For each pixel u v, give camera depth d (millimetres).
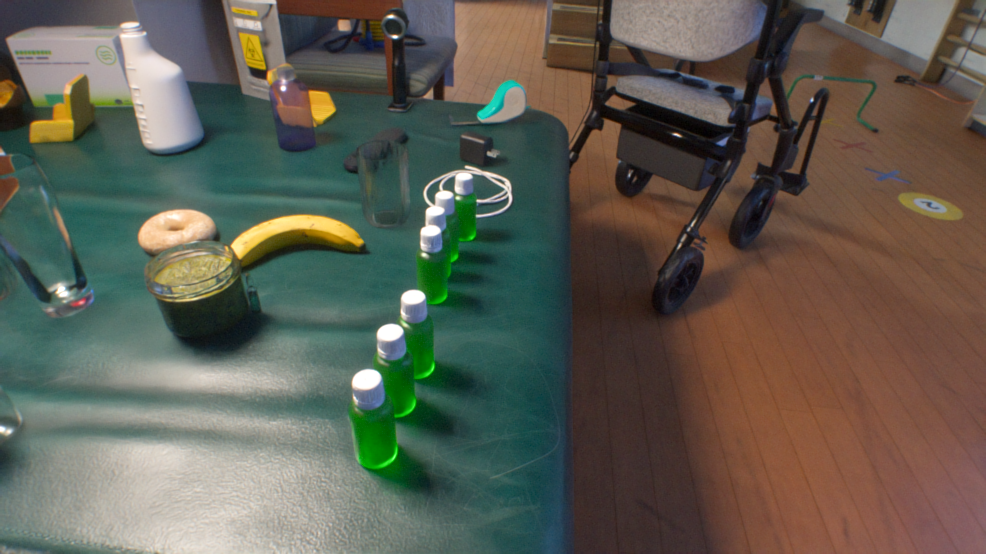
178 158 861
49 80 994
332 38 1772
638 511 946
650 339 1326
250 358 506
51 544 353
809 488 1000
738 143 1298
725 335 1353
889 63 4214
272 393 477
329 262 642
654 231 1766
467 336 547
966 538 927
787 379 1235
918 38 4035
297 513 382
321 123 1003
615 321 1376
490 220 743
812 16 1222
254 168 848
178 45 1354
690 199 1976
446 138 995
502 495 403
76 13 1212
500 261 662
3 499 376
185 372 489
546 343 552
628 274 1553
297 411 459
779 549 899
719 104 1359
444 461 425
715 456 1050
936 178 2291
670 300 1389
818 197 2056
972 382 1256
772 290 1526
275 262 636
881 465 1049
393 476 411
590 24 3495
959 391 1229
